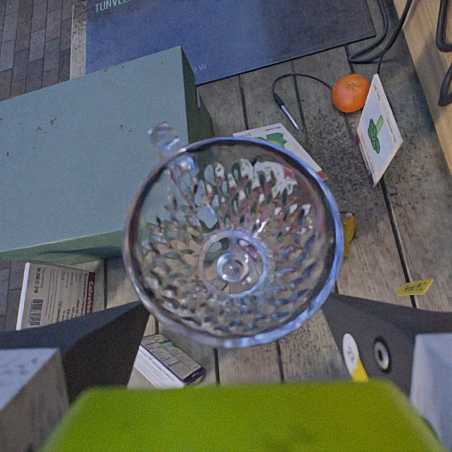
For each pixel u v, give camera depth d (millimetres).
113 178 346
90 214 342
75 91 394
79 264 500
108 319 84
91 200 346
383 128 327
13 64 1888
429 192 394
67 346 63
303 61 485
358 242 401
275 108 479
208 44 537
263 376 391
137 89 368
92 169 356
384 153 341
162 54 372
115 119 366
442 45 324
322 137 447
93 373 71
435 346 53
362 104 421
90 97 384
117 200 337
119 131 360
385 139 329
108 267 486
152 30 579
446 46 319
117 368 85
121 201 335
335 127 447
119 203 335
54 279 407
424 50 376
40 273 387
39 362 54
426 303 365
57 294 409
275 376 388
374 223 402
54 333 71
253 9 531
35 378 51
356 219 408
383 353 68
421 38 378
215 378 405
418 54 392
